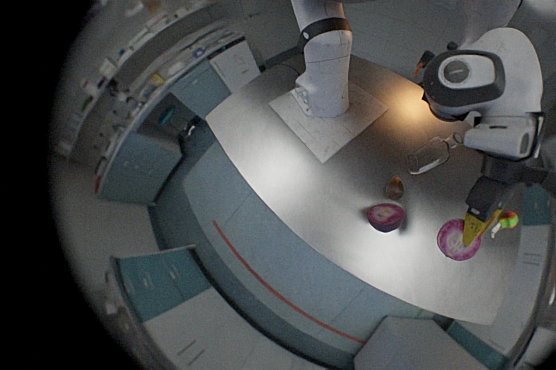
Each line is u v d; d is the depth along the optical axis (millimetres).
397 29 1018
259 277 774
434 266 216
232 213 990
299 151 327
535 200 473
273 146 329
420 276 208
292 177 299
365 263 227
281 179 295
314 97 300
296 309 674
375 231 257
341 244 244
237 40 919
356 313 682
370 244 245
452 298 166
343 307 711
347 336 555
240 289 684
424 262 223
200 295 403
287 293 740
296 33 1732
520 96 55
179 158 1045
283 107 375
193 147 1242
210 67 879
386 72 515
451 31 683
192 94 872
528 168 60
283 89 427
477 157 356
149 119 672
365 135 357
